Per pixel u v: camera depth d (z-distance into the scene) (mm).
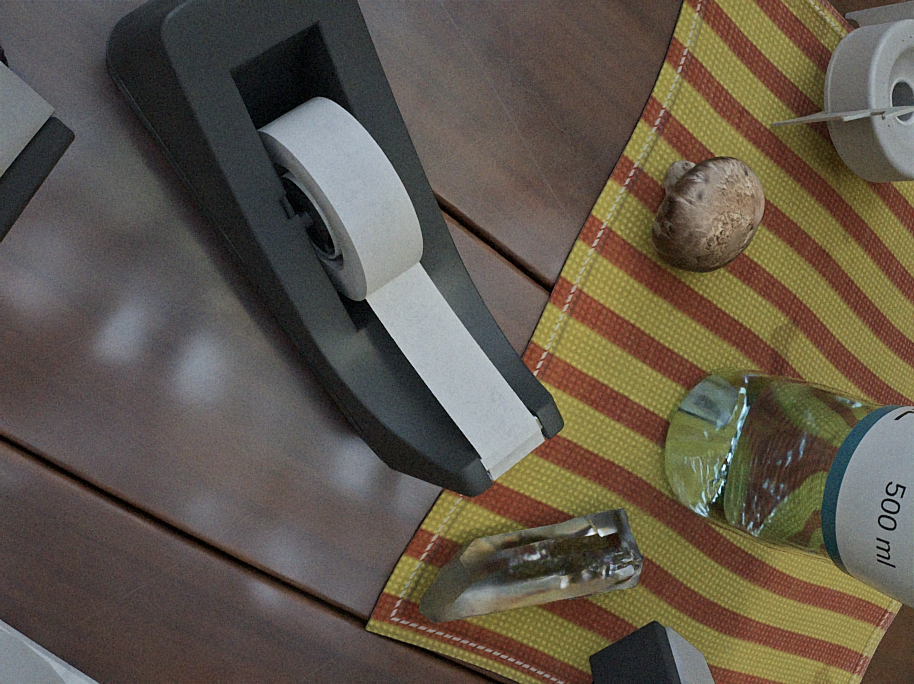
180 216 274
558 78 326
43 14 248
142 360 274
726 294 373
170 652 289
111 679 281
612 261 345
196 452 285
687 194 320
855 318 412
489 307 325
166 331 276
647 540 371
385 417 267
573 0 325
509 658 347
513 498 339
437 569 328
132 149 265
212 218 256
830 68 355
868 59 339
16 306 255
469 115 313
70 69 253
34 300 258
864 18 378
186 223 275
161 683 289
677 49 346
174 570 286
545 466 344
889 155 345
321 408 302
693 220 321
